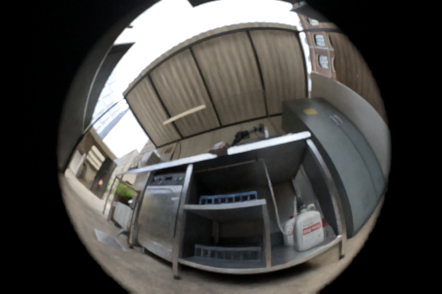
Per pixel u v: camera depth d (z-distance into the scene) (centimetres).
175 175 83.0
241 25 87.8
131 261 17.9
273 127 178.3
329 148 61.1
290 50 108.7
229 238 86.5
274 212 91.3
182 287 15.6
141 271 14.3
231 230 92.7
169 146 255.6
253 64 145.2
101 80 33.7
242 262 33.6
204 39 104.3
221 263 34.9
